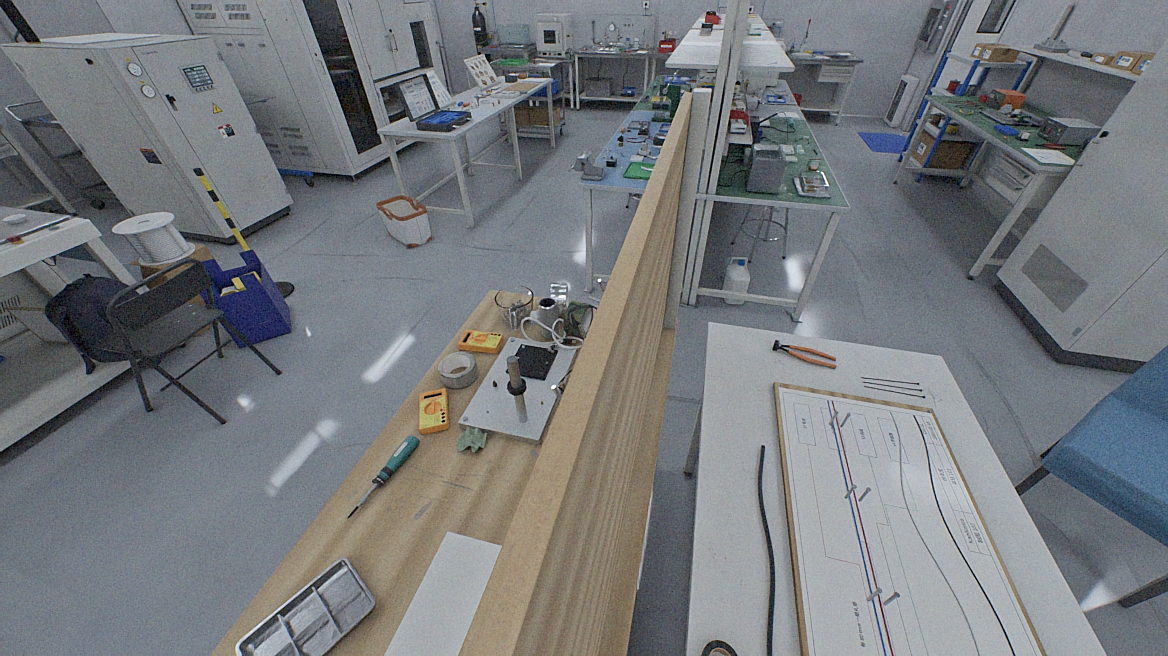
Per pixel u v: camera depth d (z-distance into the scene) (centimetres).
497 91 432.0
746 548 84.7
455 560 40.2
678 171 85.1
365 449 200.2
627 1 647.0
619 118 662.6
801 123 344.7
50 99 295.5
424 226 347.5
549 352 125.1
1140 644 140.6
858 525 86.6
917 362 125.0
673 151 64.4
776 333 135.5
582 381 28.0
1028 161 262.3
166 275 243.5
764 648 72.1
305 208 409.8
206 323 203.0
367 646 72.6
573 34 692.0
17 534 170.3
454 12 714.3
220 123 326.0
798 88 663.5
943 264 324.9
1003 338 258.7
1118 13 300.2
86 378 217.8
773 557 82.5
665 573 158.0
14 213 202.9
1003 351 249.8
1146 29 278.6
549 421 109.1
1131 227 209.3
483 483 95.9
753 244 321.0
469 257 336.6
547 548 20.0
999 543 85.2
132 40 290.3
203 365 244.2
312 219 391.1
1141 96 214.3
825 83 651.1
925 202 413.3
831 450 100.3
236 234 267.9
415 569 82.0
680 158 85.0
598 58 705.0
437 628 36.0
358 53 433.3
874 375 121.1
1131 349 226.5
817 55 600.8
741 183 246.1
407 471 98.3
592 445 28.8
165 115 292.3
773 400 114.1
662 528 170.8
